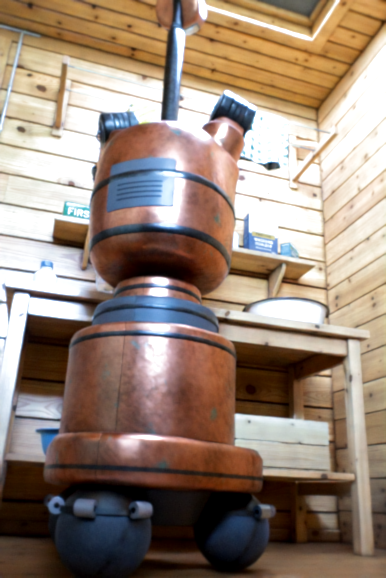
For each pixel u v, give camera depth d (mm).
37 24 2354
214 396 1076
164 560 1256
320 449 1691
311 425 1709
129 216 1178
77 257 2091
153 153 1223
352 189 2328
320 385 2230
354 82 2452
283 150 2118
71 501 892
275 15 2312
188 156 1230
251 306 1911
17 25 2362
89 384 1055
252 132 2086
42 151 2210
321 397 2212
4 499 1729
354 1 2180
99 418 1013
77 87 2372
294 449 1658
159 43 2430
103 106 2380
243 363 2155
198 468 968
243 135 1469
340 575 1123
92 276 2083
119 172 1226
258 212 2443
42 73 2347
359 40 2365
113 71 2466
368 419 1966
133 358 1041
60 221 1954
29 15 2310
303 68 2535
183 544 1680
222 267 1280
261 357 2084
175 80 1501
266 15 2307
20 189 2116
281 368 2201
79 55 2437
